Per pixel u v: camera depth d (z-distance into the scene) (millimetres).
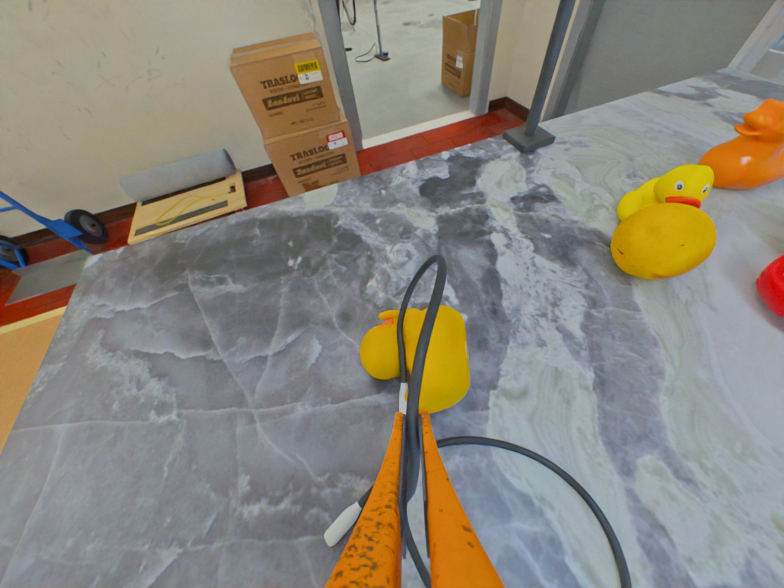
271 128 1336
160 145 1488
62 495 219
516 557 174
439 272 143
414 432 113
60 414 258
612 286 280
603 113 480
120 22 1135
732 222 313
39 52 1119
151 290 339
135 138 1429
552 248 316
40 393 272
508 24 1652
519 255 315
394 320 243
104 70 1217
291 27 1327
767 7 890
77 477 225
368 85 2581
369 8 4558
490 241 332
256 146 1659
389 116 2161
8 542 204
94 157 1427
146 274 356
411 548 167
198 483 214
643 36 1209
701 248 226
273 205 417
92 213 1614
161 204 1521
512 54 1791
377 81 2618
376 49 3008
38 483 225
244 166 1719
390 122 2099
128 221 1674
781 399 209
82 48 1150
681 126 434
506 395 230
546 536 178
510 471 200
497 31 1649
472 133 1886
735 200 332
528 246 321
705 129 423
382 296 300
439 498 73
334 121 1400
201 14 1196
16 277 1473
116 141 1411
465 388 196
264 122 1308
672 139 416
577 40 1394
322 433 227
